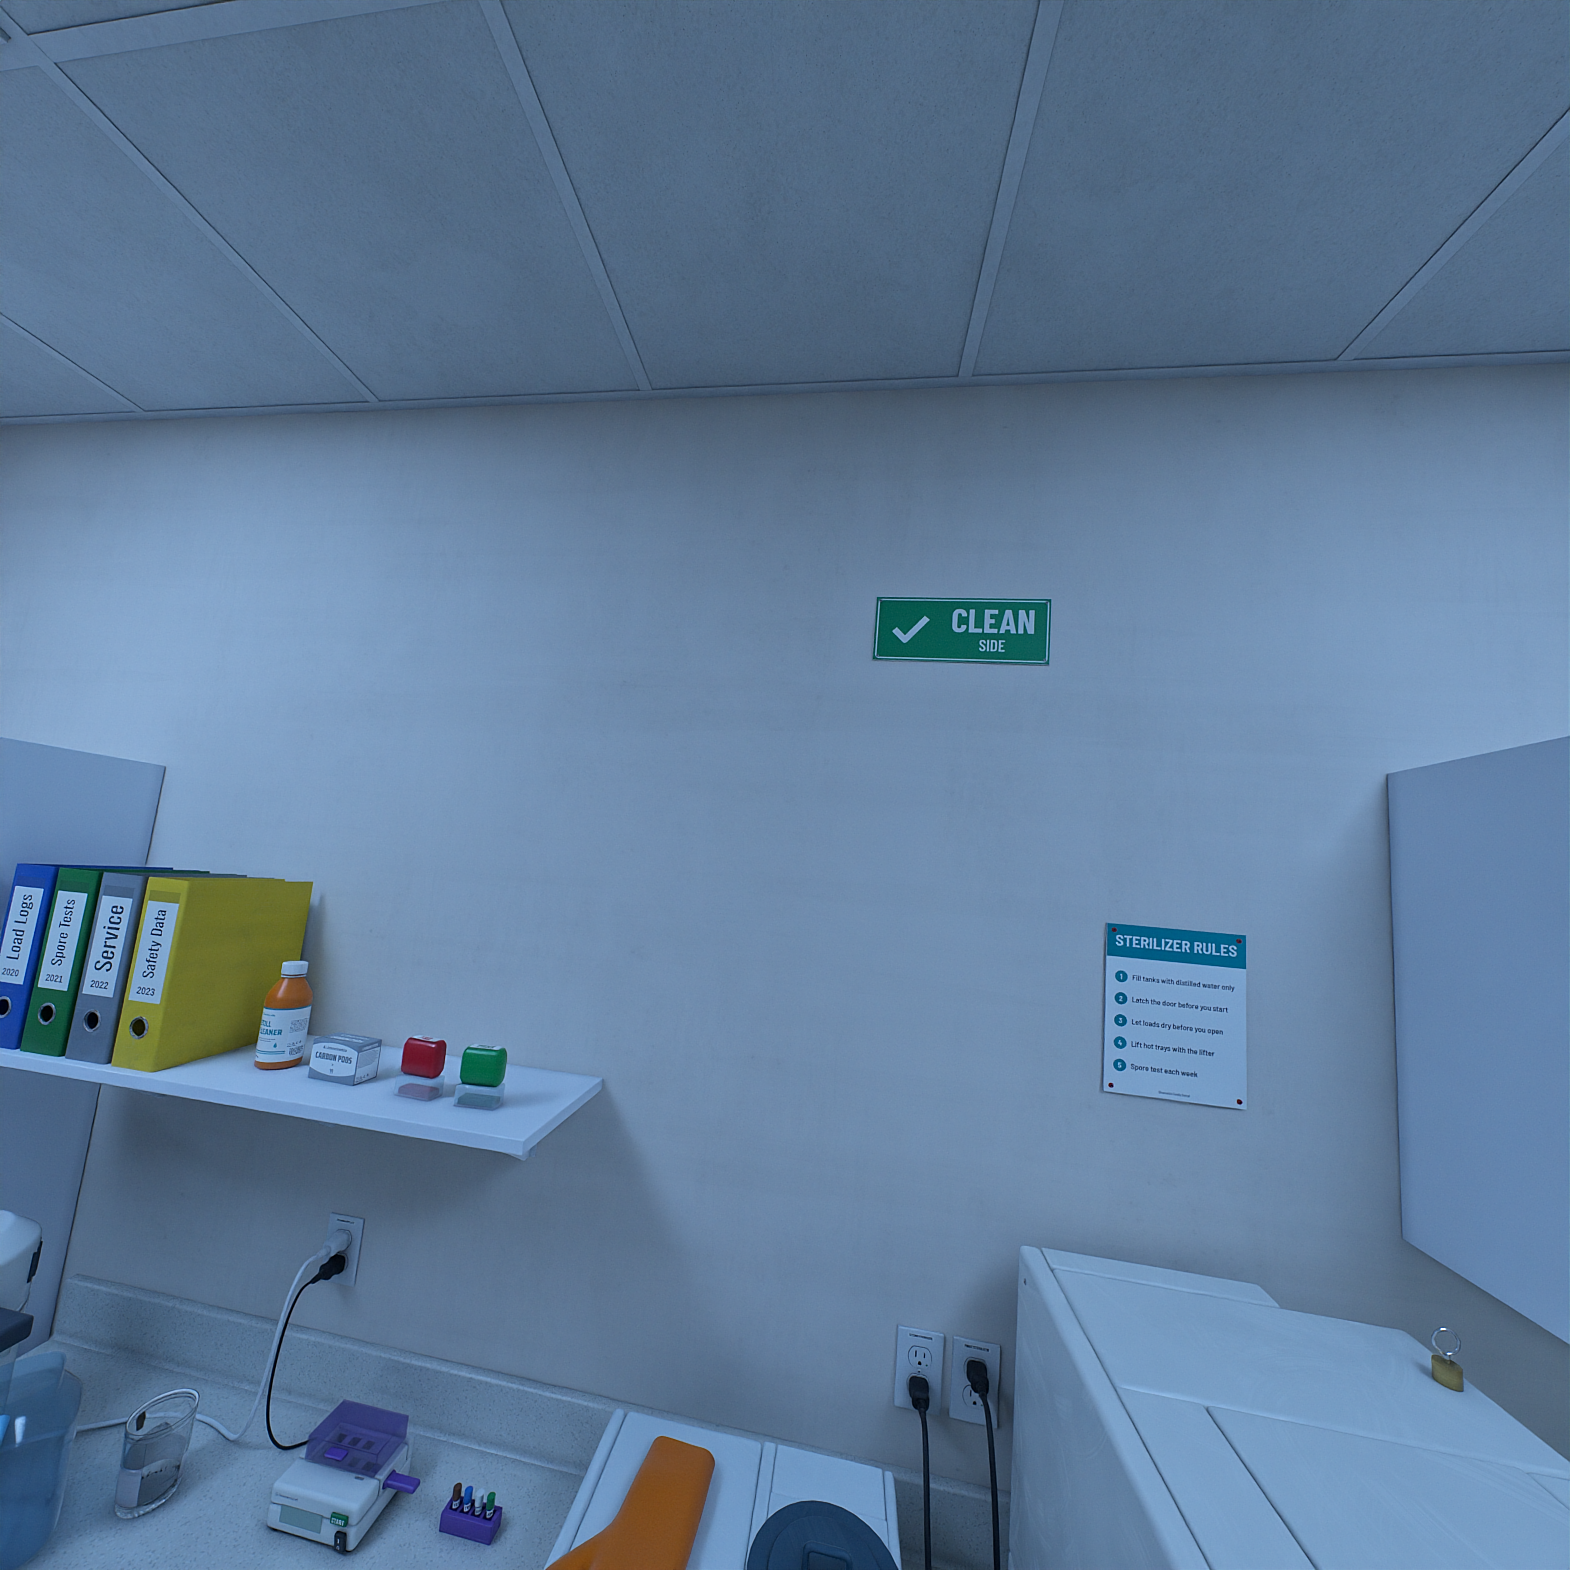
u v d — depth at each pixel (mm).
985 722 1015
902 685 1044
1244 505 997
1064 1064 932
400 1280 1043
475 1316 1016
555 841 1102
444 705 1172
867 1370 919
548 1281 1006
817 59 680
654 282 955
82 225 944
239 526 1301
